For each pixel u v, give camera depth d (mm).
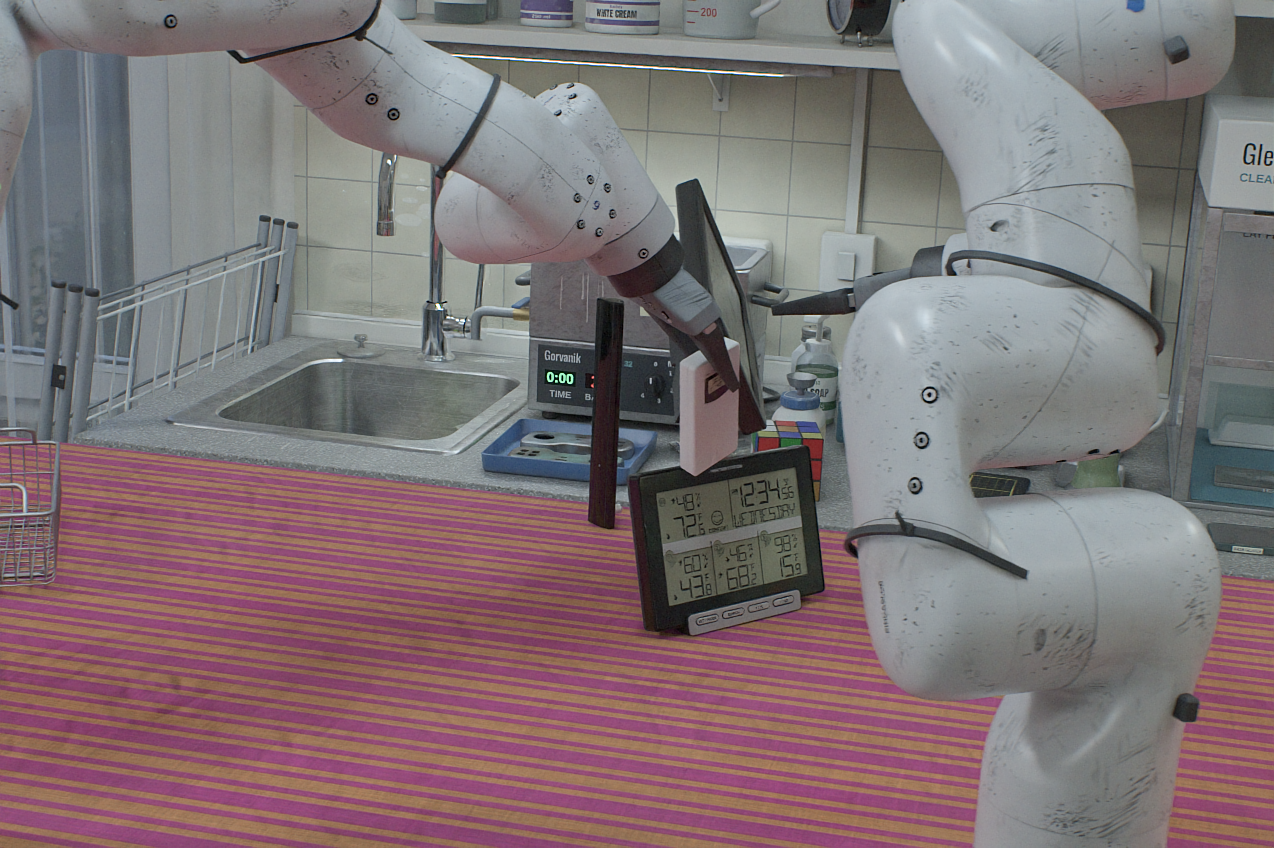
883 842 1213
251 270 2733
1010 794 914
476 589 1635
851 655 1524
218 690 1401
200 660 1455
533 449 2134
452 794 1252
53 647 1467
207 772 1268
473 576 1667
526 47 2309
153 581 1620
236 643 1492
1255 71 2329
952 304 864
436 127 1211
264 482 1912
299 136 2655
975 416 855
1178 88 968
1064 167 896
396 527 1791
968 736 1379
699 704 1415
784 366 2547
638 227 1374
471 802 1242
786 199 2505
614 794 1263
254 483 1907
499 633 1537
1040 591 848
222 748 1305
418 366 2555
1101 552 864
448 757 1307
